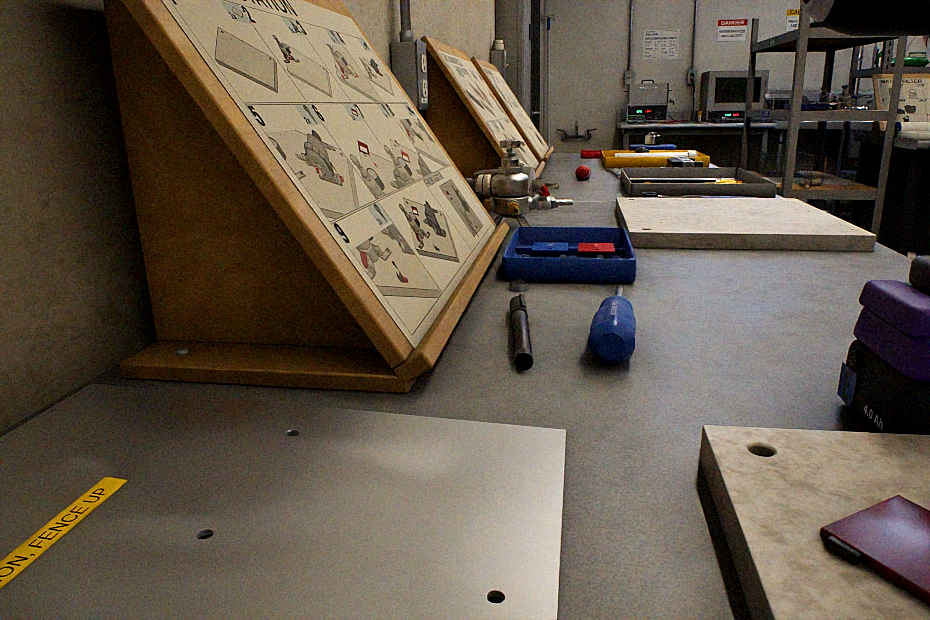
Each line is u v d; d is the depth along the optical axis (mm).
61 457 310
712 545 258
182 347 457
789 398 383
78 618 213
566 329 511
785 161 3054
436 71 1257
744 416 363
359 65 677
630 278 630
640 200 1033
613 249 729
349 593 229
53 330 404
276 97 443
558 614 225
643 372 426
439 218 621
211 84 373
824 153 5589
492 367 441
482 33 2149
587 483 304
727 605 227
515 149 1412
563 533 269
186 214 439
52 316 403
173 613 217
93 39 429
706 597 231
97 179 438
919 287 338
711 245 774
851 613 195
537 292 613
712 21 5431
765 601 204
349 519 270
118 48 412
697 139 5732
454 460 317
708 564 247
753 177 1267
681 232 776
